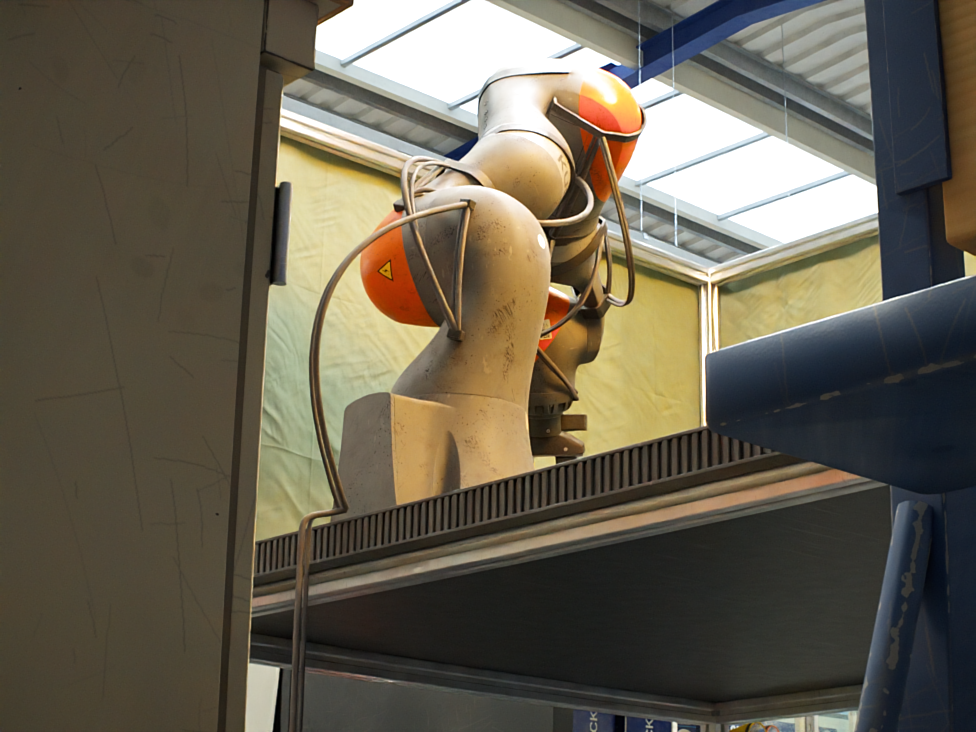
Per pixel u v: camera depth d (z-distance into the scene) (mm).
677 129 14163
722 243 16067
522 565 2131
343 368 2940
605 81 2554
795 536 1964
